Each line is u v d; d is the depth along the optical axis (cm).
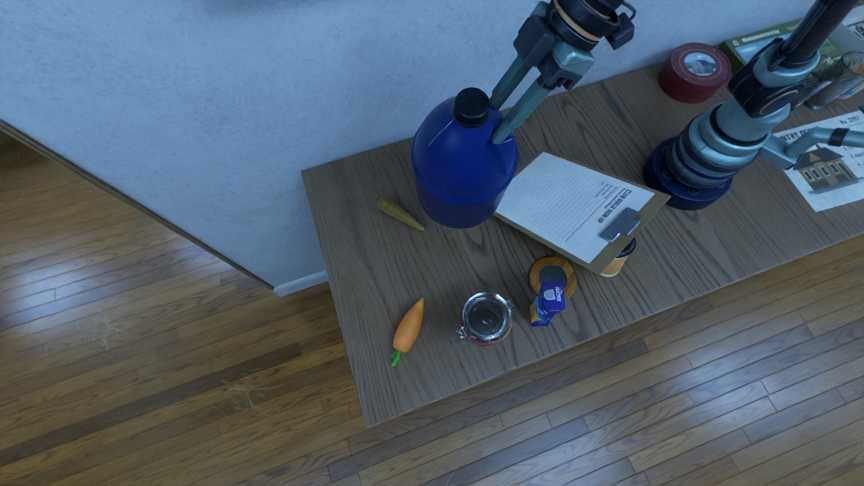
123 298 157.2
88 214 172.1
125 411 141.0
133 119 66.7
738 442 136.2
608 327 76.8
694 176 79.3
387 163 92.0
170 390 143.6
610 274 78.0
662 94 99.9
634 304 78.6
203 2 54.7
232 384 144.2
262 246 119.1
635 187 76.8
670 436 136.9
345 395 142.6
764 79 58.3
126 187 79.4
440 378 73.2
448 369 73.8
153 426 139.0
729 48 101.2
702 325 152.0
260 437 137.3
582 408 140.5
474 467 133.4
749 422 138.7
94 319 154.0
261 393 142.9
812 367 145.9
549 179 85.5
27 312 155.3
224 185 88.9
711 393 142.4
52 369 146.9
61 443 137.2
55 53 54.2
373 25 66.7
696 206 84.7
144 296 157.5
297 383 144.2
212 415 140.2
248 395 142.7
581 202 78.5
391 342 75.8
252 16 58.5
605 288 79.9
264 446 136.2
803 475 132.5
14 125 61.0
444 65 80.4
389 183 89.9
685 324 152.1
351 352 75.1
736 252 82.8
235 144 79.3
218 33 59.0
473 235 84.7
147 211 86.7
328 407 141.0
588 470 132.9
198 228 99.8
